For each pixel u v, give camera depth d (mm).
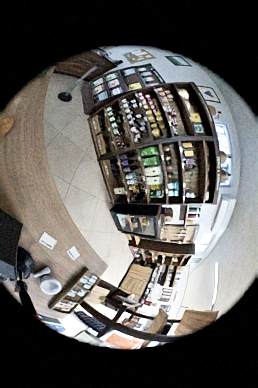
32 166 175
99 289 628
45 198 231
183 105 558
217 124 573
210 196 1051
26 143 127
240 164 557
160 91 549
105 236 1684
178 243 1958
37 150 179
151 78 490
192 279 1999
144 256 2496
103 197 1687
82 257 344
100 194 1619
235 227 735
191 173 1095
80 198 1245
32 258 133
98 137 1316
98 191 1577
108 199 1812
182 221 1681
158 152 1178
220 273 624
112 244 1857
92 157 1423
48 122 587
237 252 435
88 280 320
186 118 714
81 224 1233
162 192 1406
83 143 1219
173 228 1861
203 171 905
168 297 1293
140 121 1147
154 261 2396
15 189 121
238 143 420
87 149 1309
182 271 2048
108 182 1671
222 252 943
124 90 739
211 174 970
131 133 1072
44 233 211
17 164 116
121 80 594
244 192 548
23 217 146
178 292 1353
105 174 1596
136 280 1935
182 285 1540
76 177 1176
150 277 1914
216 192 811
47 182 237
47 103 388
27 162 153
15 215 117
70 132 962
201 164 939
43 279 116
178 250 1767
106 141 1502
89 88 701
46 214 231
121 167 1403
